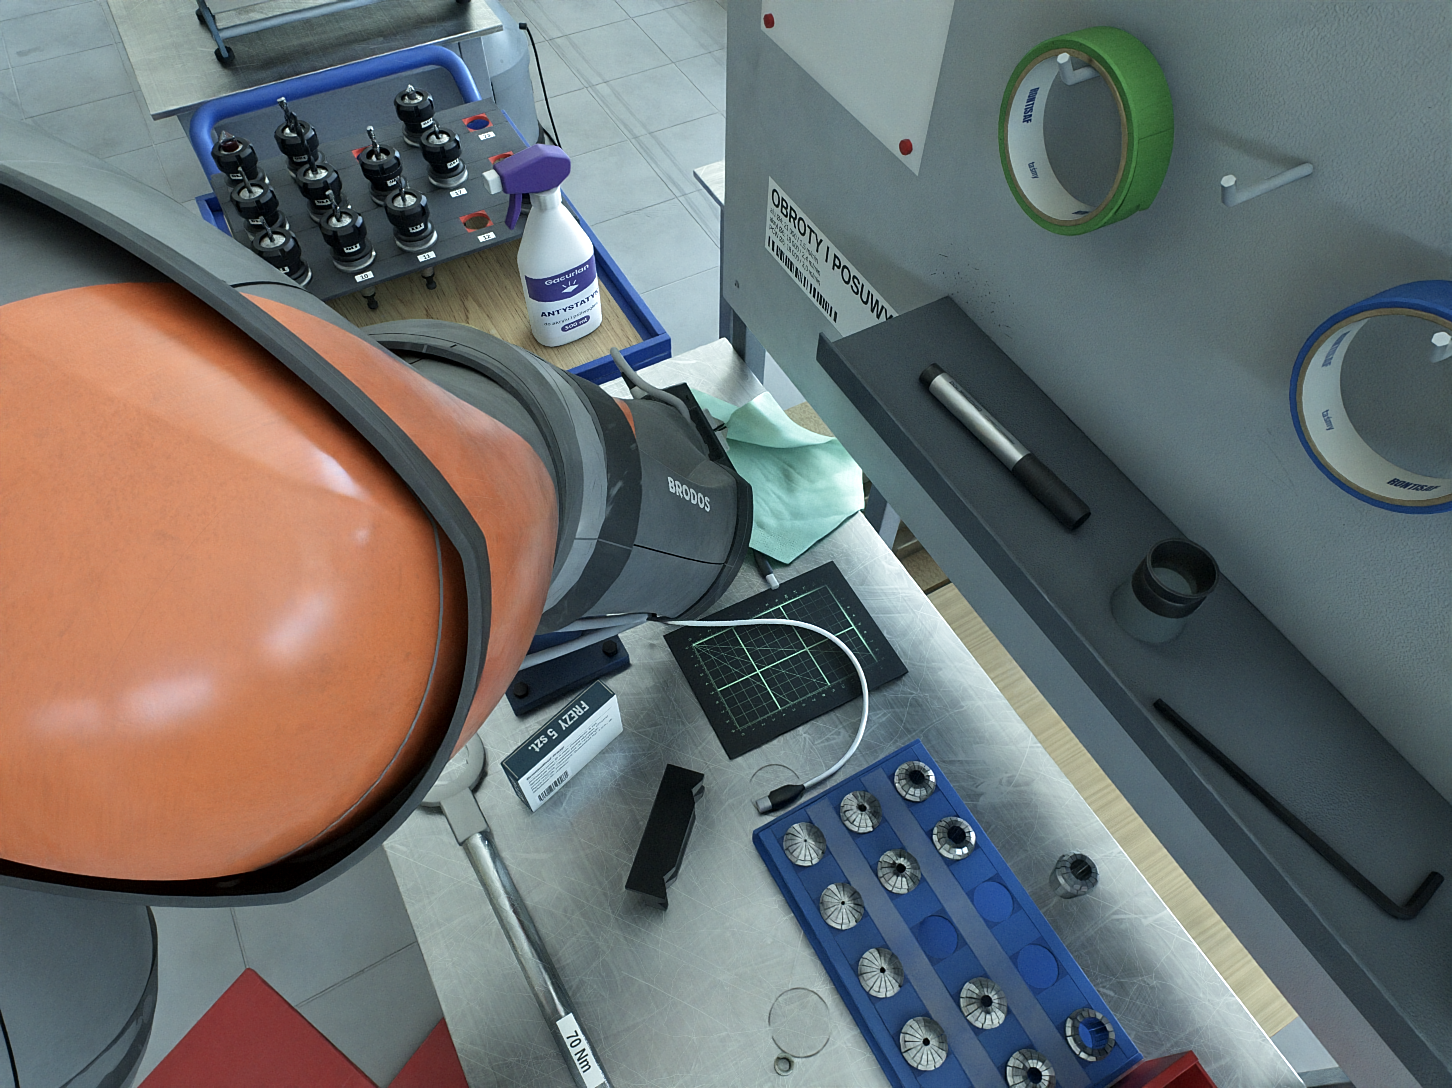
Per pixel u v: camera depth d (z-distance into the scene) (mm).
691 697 822
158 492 148
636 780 781
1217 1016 691
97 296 158
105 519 145
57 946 248
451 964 700
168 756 155
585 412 406
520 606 218
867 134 663
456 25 1492
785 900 730
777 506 913
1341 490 445
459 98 1647
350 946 1544
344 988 1509
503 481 221
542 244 1068
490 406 271
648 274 2453
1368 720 485
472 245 1162
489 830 748
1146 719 470
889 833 730
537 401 342
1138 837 1279
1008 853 754
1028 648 753
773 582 876
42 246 160
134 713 150
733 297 991
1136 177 435
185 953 1533
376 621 170
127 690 149
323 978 1517
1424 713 454
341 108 1560
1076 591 524
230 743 159
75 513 144
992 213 581
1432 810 459
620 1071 664
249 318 165
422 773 202
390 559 171
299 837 184
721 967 703
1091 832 764
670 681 830
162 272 170
